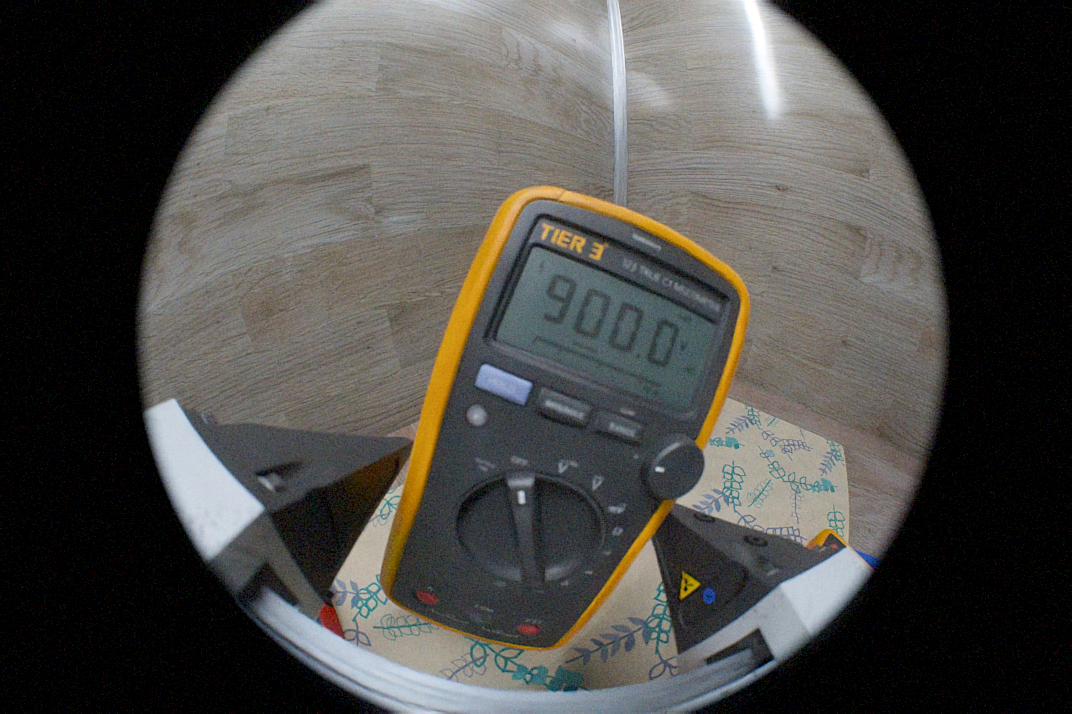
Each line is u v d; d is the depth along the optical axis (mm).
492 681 68
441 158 237
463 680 66
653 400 64
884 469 132
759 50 152
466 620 58
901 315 141
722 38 181
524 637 57
